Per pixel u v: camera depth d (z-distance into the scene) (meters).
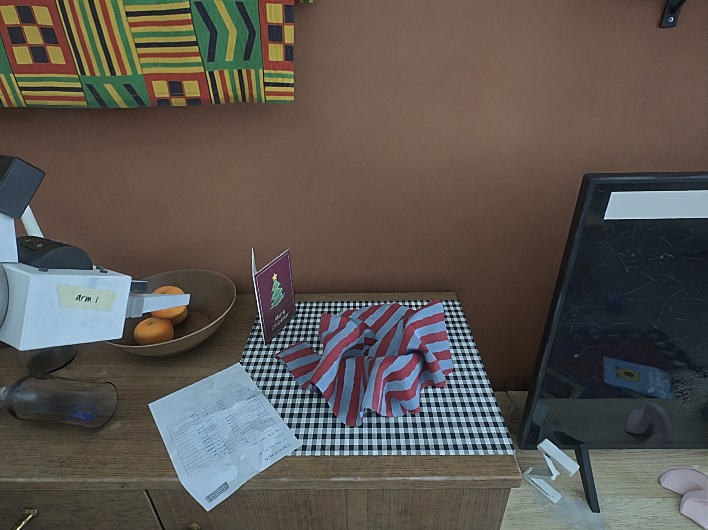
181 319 0.775
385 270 0.891
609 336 0.684
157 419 0.608
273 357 0.720
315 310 0.840
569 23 0.664
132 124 0.747
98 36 0.598
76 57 0.616
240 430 0.586
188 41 0.604
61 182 0.802
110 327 0.360
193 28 0.595
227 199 0.815
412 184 0.797
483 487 0.526
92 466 0.544
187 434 0.584
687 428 0.791
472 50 0.684
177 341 0.648
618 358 0.707
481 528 0.579
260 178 0.794
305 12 0.660
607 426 0.790
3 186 0.302
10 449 0.569
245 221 0.838
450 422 0.592
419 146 0.762
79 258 0.353
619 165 0.775
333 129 0.748
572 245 0.607
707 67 0.693
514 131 0.747
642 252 0.608
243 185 0.801
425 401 0.627
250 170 0.787
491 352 1.000
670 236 0.595
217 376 0.683
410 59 0.692
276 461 0.545
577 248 0.606
